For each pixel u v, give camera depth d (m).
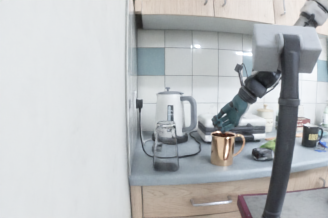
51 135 0.122
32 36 0.093
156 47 1.151
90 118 0.220
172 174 0.639
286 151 0.392
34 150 0.099
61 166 0.135
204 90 1.196
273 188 0.414
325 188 0.525
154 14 0.825
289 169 0.398
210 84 1.193
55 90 0.129
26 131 0.091
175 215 0.671
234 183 0.667
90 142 0.217
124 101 0.576
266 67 0.447
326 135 0.942
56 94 0.131
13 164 0.077
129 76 0.634
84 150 0.194
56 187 0.123
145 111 1.193
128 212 0.587
